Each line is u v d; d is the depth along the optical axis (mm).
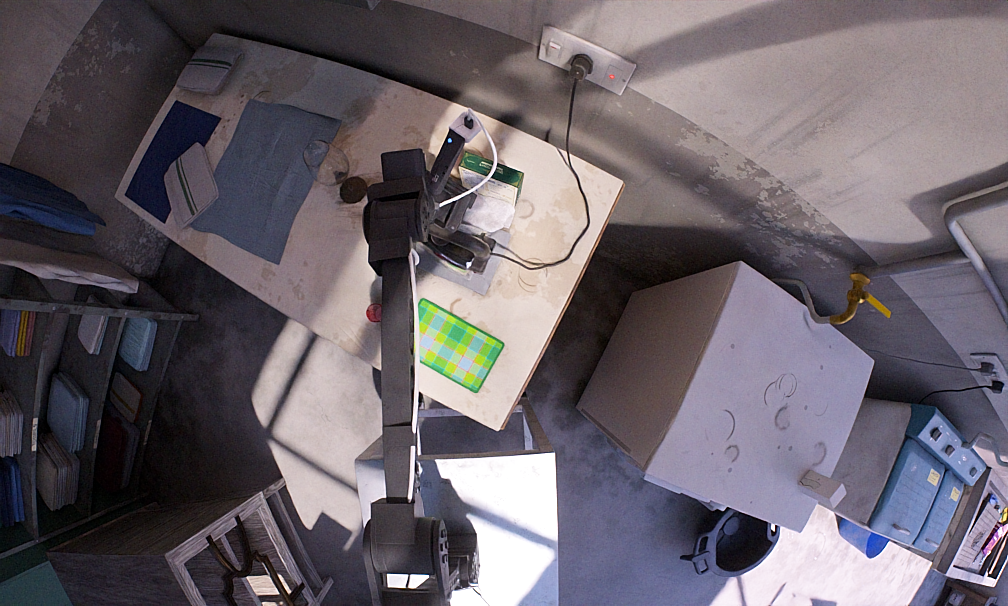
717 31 409
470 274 869
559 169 929
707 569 1483
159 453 1666
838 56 314
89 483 1145
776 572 1620
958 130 243
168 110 949
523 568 843
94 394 1169
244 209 925
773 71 412
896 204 446
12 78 490
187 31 1062
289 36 926
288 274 916
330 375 1693
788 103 446
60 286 1096
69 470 1066
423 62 850
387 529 377
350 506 1658
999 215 261
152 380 1551
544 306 910
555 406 1685
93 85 863
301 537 1646
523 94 818
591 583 1633
